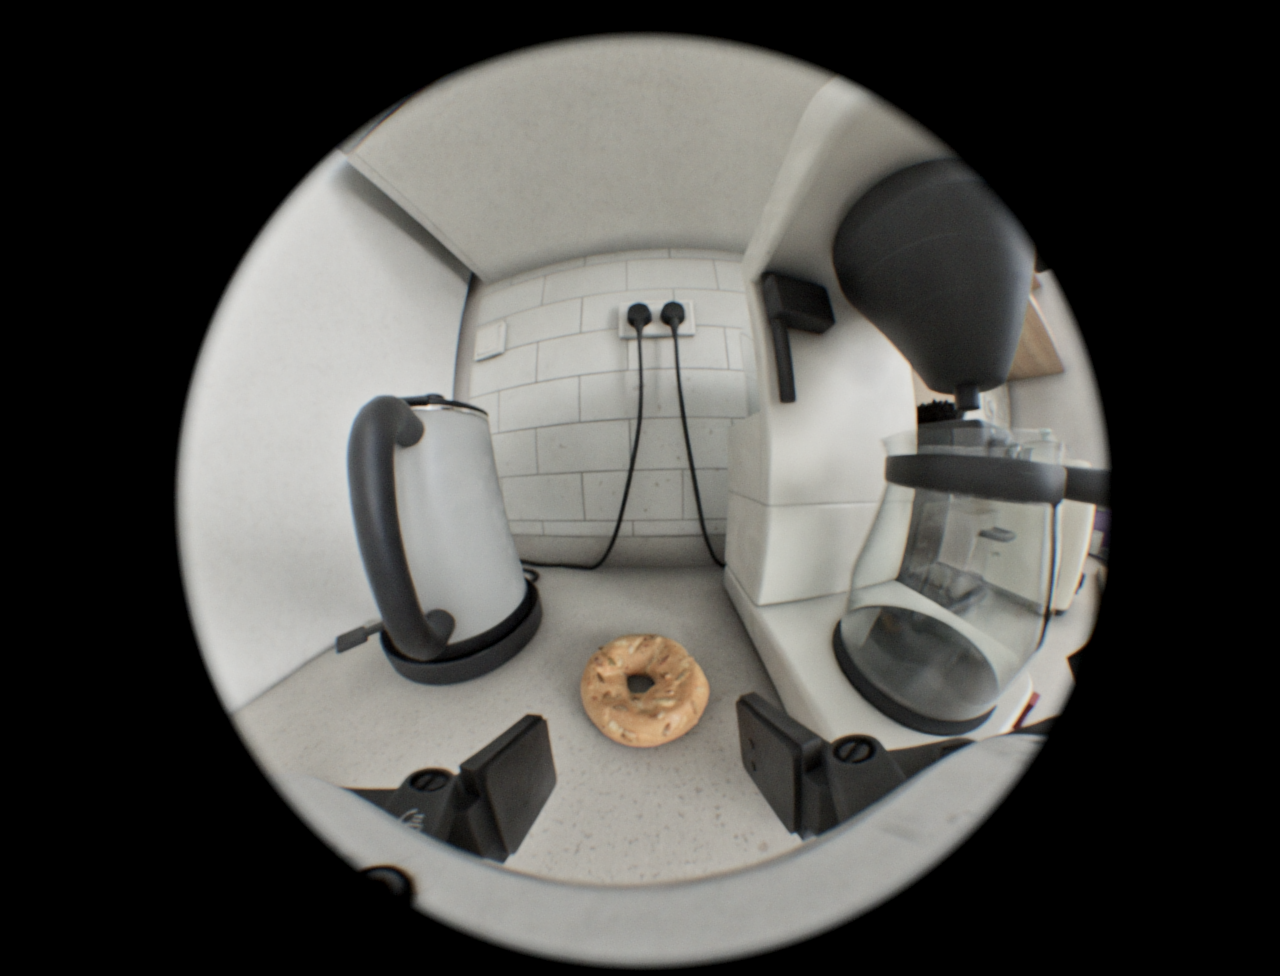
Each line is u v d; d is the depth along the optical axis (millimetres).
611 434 315
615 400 307
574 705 115
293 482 73
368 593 154
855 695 67
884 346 118
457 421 135
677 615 219
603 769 73
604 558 319
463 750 65
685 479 319
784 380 122
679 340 286
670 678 117
